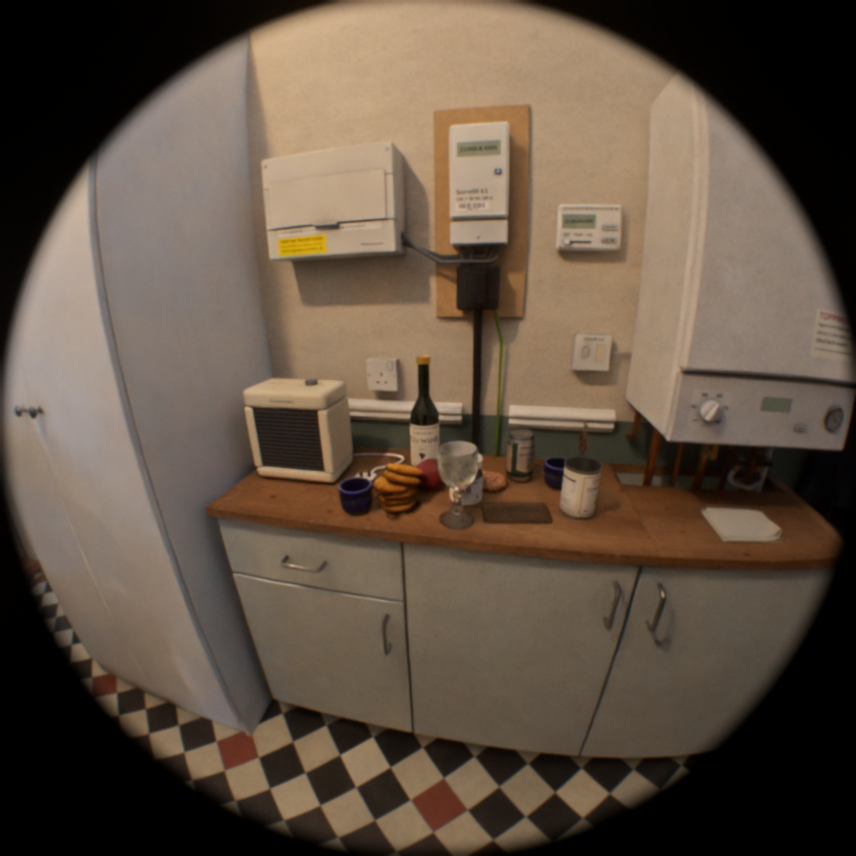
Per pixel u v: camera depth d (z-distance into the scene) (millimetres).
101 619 956
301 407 851
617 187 790
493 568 733
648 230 777
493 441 1055
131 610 885
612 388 943
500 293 910
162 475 746
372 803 865
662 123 651
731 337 589
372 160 780
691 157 550
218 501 846
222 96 781
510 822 805
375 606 832
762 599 640
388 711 968
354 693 968
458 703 898
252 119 885
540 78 741
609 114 740
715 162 505
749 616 658
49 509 831
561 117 763
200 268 810
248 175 929
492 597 758
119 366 638
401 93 807
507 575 732
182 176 720
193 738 991
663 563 643
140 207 634
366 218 821
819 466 827
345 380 1083
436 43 752
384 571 792
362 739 1041
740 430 644
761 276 546
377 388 1035
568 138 776
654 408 740
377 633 862
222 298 891
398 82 799
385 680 920
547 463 899
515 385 990
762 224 519
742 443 650
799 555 598
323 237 857
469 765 966
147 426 705
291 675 1000
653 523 736
